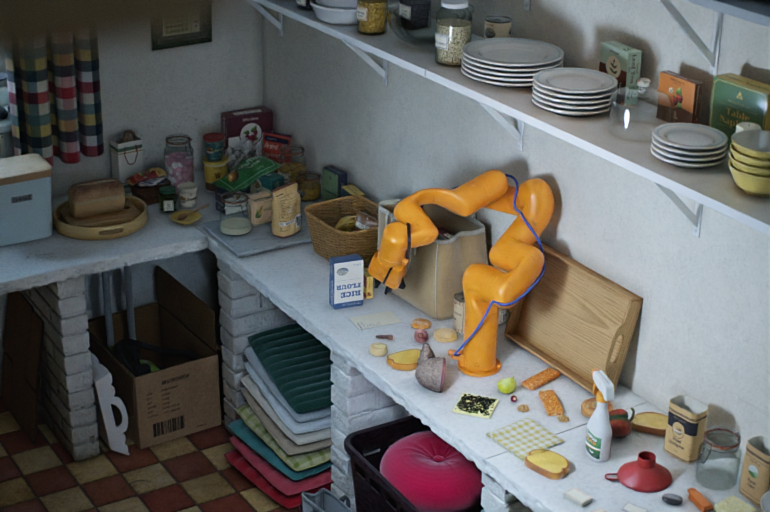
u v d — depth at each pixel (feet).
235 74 17.227
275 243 15.131
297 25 16.369
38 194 15.031
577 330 12.584
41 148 15.590
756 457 10.535
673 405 11.162
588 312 12.476
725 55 10.472
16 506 14.800
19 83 15.466
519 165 13.120
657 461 11.246
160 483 15.325
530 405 12.081
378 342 13.139
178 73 16.780
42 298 15.360
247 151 16.804
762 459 10.478
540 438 11.537
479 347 12.470
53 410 15.963
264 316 15.722
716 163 9.822
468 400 12.097
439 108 14.104
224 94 17.244
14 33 0.749
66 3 0.751
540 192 12.464
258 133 17.288
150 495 15.097
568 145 12.408
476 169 13.760
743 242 10.736
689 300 11.431
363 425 13.670
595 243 12.368
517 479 10.980
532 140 12.858
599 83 11.122
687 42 10.803
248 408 15.602
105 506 14.867
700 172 9.830
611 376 12.073
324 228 14.579
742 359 11.015
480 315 12.344
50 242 15.196
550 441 11.485
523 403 12.110
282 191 15.180
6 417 16.550
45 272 14.466
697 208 11.097
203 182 16.979
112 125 16.539
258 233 15.381
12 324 16.360
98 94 15.873
